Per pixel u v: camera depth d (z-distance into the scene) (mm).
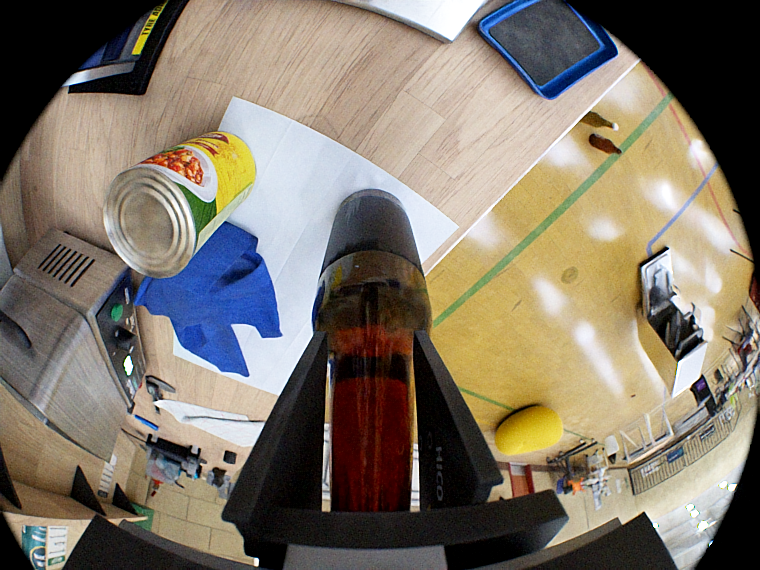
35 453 237
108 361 231
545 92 104
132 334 256
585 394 2283
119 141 123
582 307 1358
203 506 1732
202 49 82
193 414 566
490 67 103
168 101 111
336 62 112
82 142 102
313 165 178
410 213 210
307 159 173
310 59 109
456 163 172
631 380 2109
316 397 83
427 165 176
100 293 180
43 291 131
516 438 2333
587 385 2131
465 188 188
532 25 58
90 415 198
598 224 917
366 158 174
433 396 70
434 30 81
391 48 102
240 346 354
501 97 121
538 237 1048
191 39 71
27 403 157
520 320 1485
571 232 990
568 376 1986
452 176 181
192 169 106
